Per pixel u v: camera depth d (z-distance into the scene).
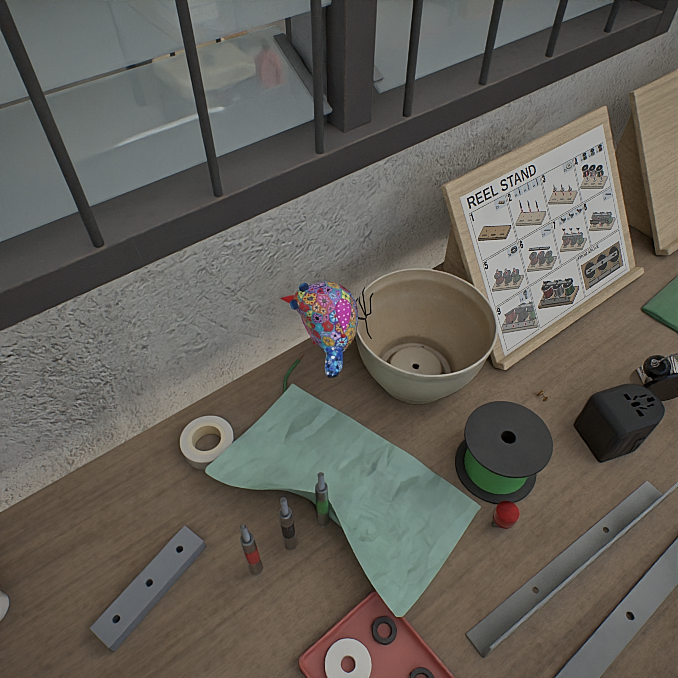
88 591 0.564
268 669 0.521
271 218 0.630
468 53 0.694
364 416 0.690
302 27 0.593
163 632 0.541
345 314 0.596
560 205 0.739
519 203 0.704
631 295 0.816
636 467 0.647
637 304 0.805
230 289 0.661
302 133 0.645
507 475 0.570
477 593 0.562
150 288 0.588
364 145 0.646
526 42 0.788
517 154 0.692
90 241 0.530
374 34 0.583
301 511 0.615
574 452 0.659
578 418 0.666
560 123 0.875
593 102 0.896
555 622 0.546
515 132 0.816
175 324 0.642
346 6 0.543
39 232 0.538
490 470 0.574
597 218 0.778
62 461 0.671
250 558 0.523
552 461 0.652
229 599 0.559
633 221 0.905
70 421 0.638
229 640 0.536
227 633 0.540
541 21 0.754
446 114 0.699
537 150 0.707
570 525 0.605
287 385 0.719
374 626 0.535
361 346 0.640
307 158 0.614
